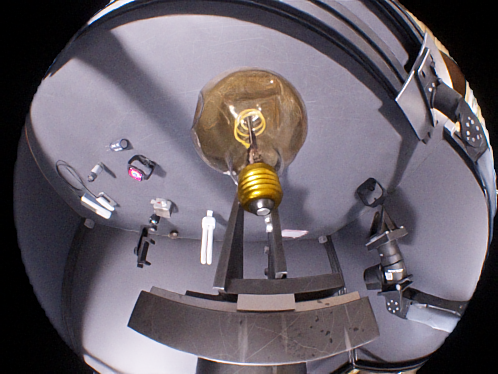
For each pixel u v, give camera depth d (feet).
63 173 0.524
